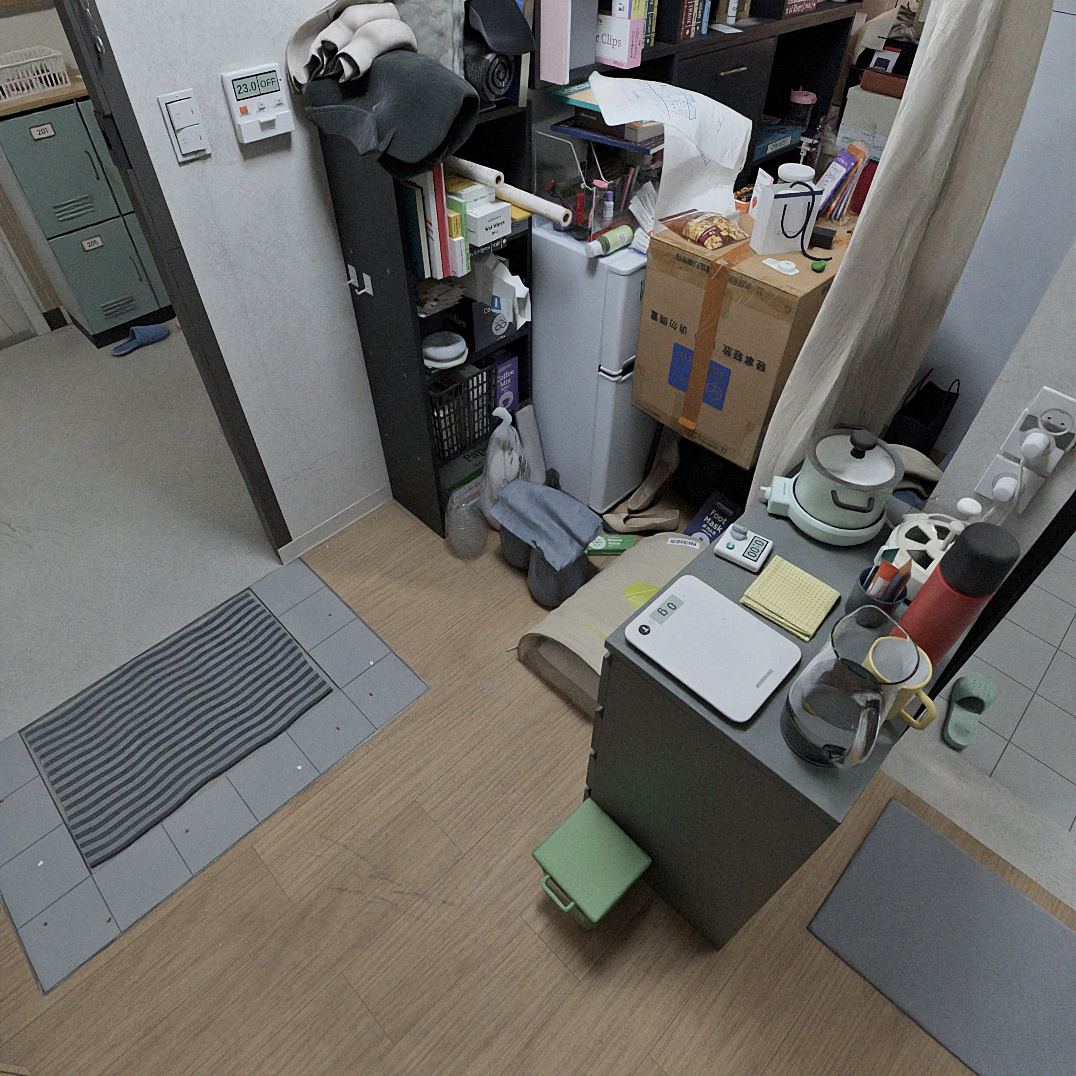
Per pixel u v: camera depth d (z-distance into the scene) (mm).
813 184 1463
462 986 1368
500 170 1693
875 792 1641
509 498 1942
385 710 1793
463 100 1358
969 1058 1267
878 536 1185
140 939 1416
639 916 1458
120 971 1374
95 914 1447
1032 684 1840
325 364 1847
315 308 1732
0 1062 1257
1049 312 961
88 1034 1296
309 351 1788
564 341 1916
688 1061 1280
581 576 1962
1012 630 1963
